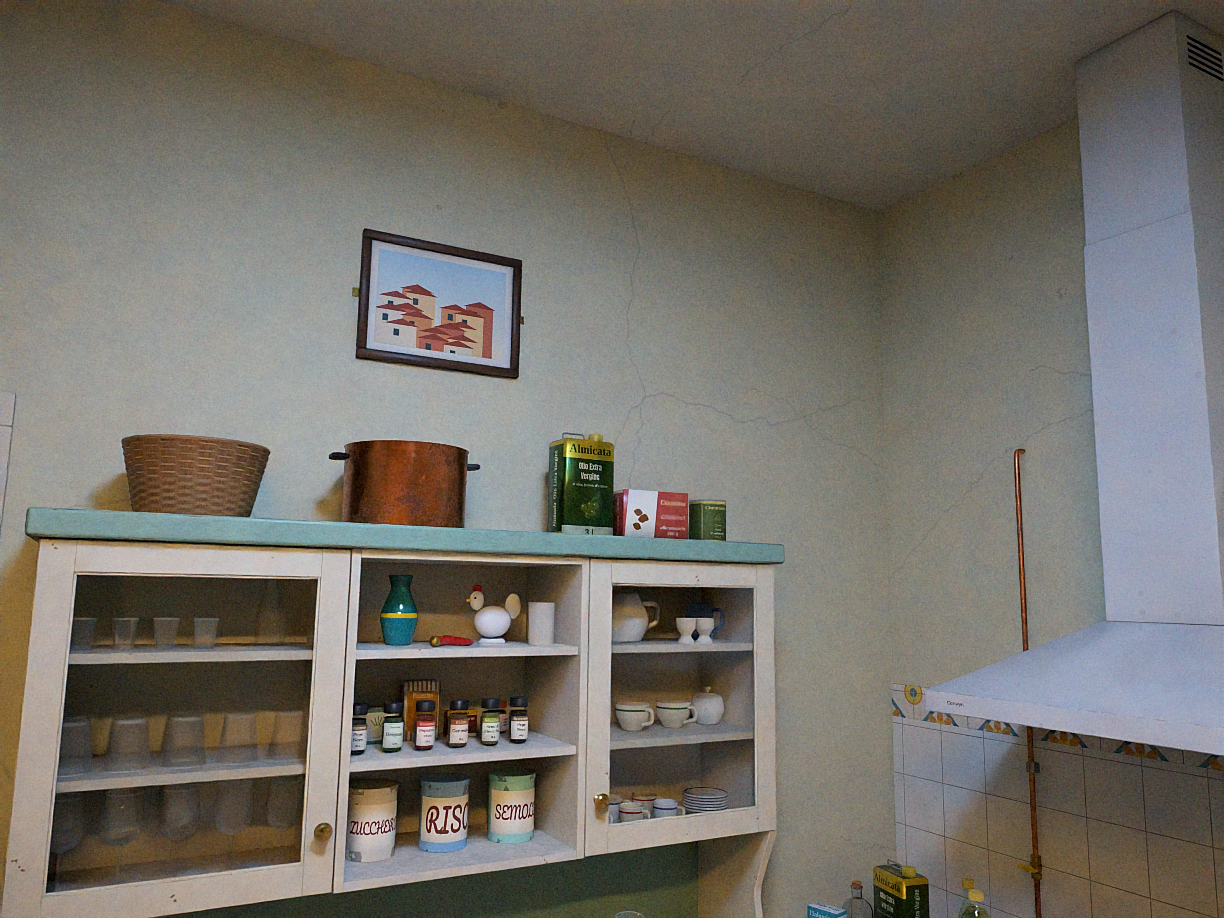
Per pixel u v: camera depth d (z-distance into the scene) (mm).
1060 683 1927
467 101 2409
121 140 1989
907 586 2869
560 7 2059
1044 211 2550
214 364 2027
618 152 2626
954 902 2608
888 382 3012
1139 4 2015
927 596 2796
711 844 2414
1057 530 2433
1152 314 2007
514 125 2470
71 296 1907
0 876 1733
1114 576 2033
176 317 2001
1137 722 1719
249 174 2113
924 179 2879
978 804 2565
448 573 2211
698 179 2757
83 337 1908
